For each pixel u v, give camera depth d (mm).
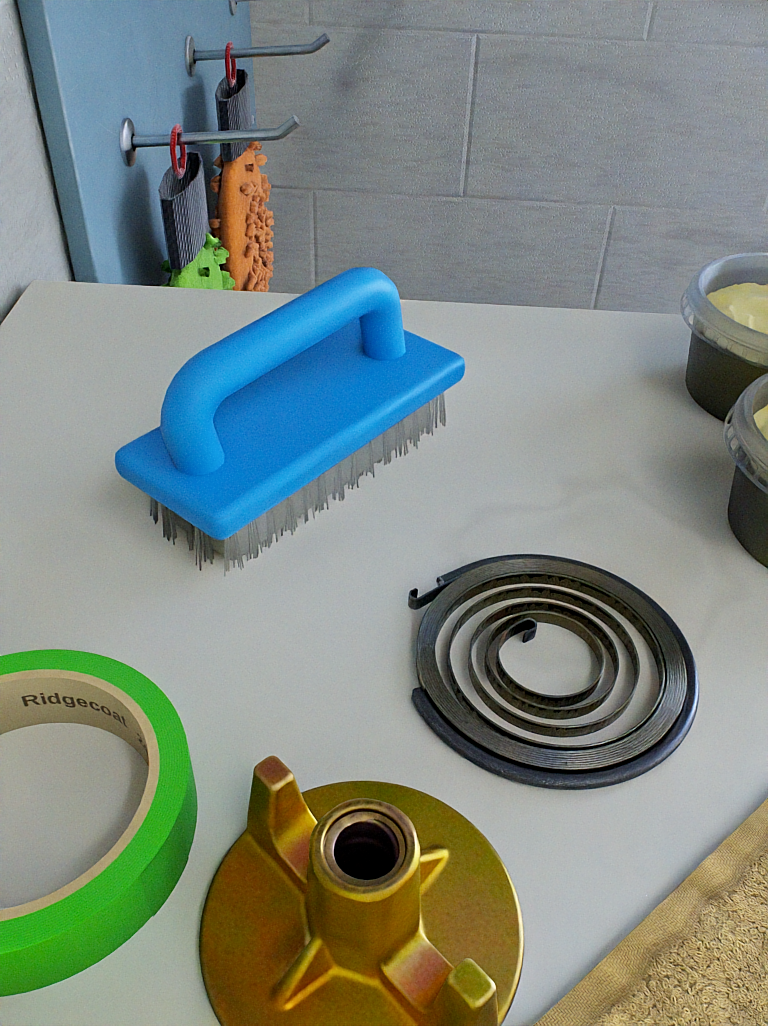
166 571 364
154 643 337
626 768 298
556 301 1355
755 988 249
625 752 301
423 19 1119
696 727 317
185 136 650
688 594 364
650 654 340
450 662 327
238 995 243
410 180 1249
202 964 249
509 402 459
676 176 1227
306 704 319
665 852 282
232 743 306
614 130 1192
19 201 532
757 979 250
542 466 421
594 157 1216
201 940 253
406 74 1160
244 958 250
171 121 768
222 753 303
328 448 364
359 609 353
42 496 395
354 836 245
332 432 369
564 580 362
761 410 391
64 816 285
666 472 421
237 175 840
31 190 547
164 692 321
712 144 1197
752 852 278
